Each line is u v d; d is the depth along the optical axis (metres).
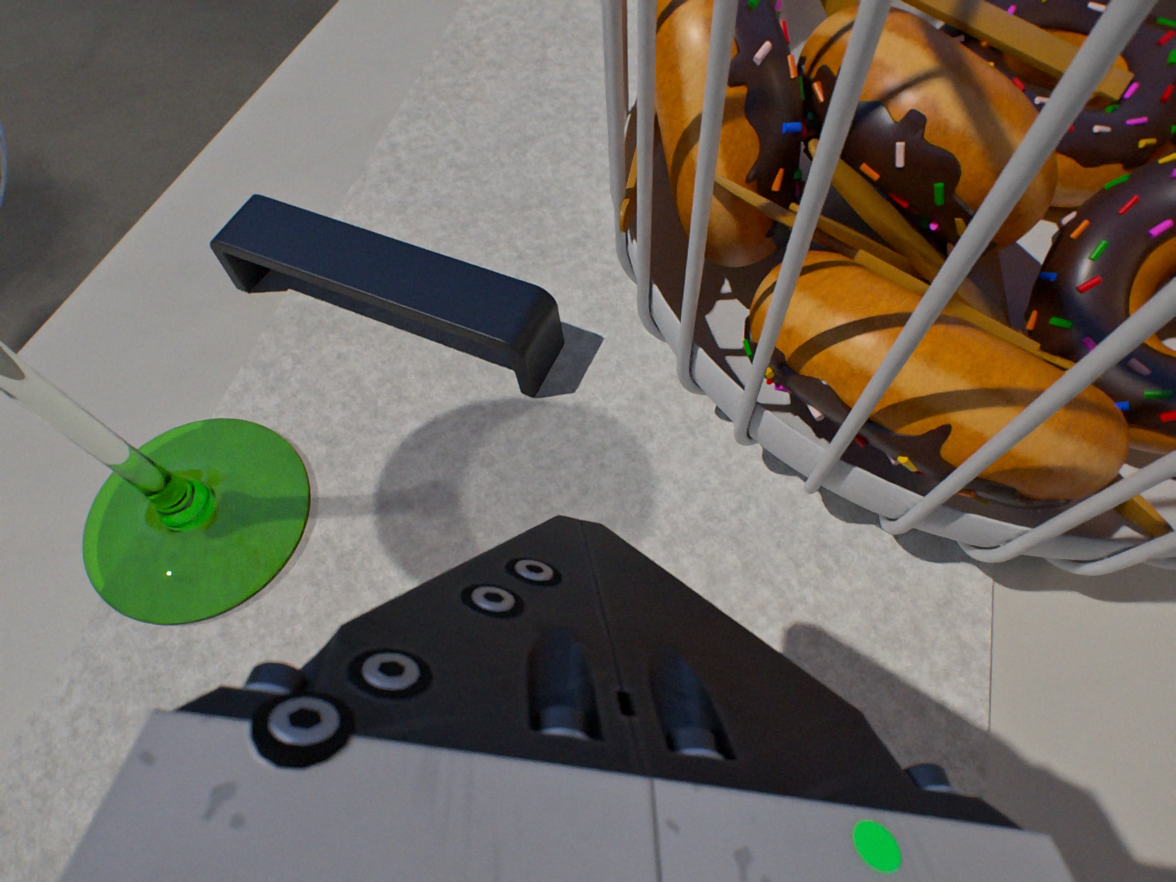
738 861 0.059
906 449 0.170
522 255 0.288
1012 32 0.267
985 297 0.241
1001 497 0.173
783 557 0.228
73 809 0.198
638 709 0.075
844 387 0.169
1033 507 0.175
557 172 0.310
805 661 0.213
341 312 0.276
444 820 0.055
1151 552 0.172
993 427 0.160
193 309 0.281
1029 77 0.297
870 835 0.064
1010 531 0.183
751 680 0.087
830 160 0.117
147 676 0.214
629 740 0.070
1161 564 0.201
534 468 0.244
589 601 0.096
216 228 0.301
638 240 0.201
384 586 0.226
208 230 0.301
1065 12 0.276
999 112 0.188
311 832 0.052
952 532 0.194
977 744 0.202
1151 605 0.222
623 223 0.220
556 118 0.326
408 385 0.260
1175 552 0.185
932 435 0.164
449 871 0.052
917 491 0.230
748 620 0.219
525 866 0.054
